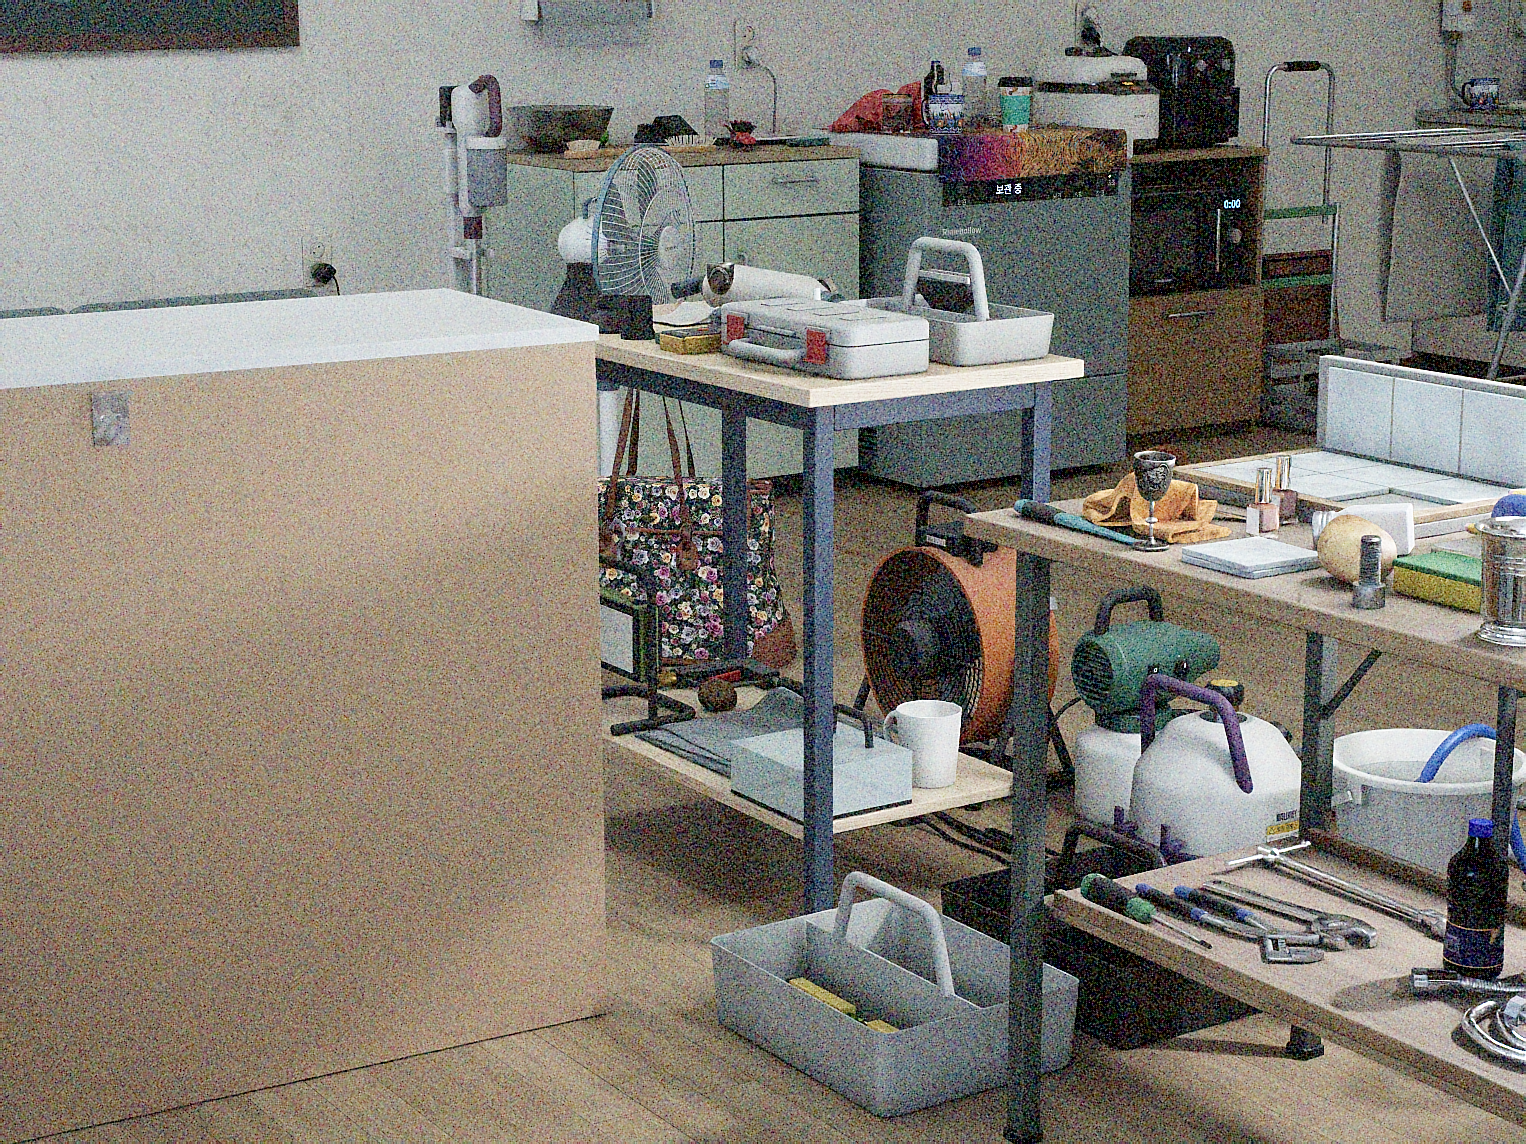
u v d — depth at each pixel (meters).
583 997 3.407
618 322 3.921
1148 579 2.682
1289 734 3.969
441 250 6.571
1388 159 5.744
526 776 3.306
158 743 3.057
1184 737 3.877
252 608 3.084
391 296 3.528
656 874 3.957
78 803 3.022
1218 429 7.583
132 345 3.085
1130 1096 3.176
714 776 3.820
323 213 6.383
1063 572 5.897
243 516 3.057
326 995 3.224
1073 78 7.183
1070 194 6.781
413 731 3.216
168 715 3.056
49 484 2.937
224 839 3.119
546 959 3.369
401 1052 3.290
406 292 3.570
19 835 2.994
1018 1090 3.032
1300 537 2.798
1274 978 2.781
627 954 3.638
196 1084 3.159
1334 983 2.767
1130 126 7.163
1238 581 2.602
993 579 4.302
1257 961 2.829
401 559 3.166
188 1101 3.158
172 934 3.109
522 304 6.510
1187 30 7.753
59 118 5.994
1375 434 3.083
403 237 6.508
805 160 6.559
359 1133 3.085
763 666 4.304
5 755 2.969
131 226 6.130
